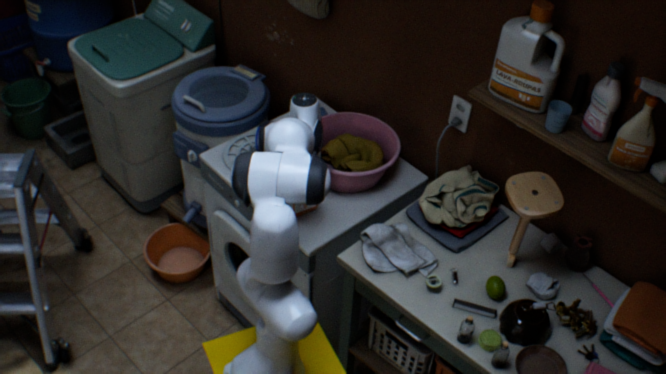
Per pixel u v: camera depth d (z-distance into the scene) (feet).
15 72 12.256
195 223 9.749
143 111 9.093
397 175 7.944
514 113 6.307
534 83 6.154
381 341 7.799
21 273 9.075
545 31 5.920
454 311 6.437
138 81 8.735
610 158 5.930
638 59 5.881
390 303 6.484
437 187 7.386
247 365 5.663
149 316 9.001
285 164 4.718
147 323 8.909
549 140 6.126
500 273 6.902
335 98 8.813
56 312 8.722
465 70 7.210
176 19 9.639
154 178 9.972
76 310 8.817
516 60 6.115
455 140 7.770
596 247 7.150
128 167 9.622
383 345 7.486
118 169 9.946
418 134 8.115
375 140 8.046
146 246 9.410
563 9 6.134
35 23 10.574
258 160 4.709
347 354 7.755
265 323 5.226
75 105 11.460
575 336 6.433
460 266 6.886
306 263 6.957
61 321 8.634
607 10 5.857
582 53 6.219
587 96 6.396
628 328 6.108
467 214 7.091
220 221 7.752
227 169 7.534
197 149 8.575
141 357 8.494
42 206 10.107
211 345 6.065
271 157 4.742
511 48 6.079
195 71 9.033
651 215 6.524
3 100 10.610
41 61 11.168
